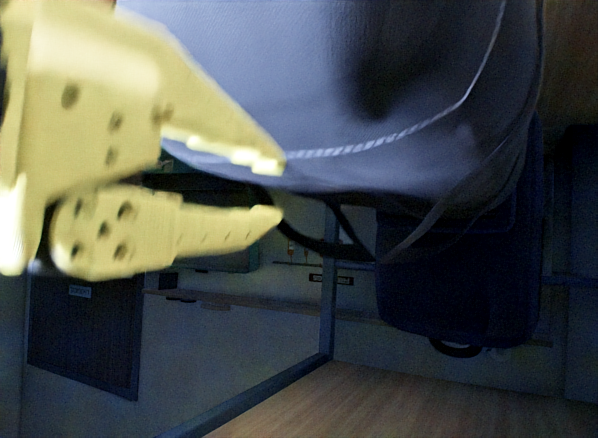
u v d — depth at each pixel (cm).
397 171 22.7
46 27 8.7
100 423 230.3
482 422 65.5
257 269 188.9
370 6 15.6
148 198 10.2
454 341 73.0
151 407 213.9
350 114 18.1
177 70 11.9
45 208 9.2
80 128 8.8
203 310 203.3
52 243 8.9
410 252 38.6
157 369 213.7
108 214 9.4
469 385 84.6
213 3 18.0
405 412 68.9
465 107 18.9
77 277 244.8
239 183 169.1
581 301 114.6
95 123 9.0
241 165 24.2
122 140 9.5
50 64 8.3
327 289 98.4
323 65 16.9
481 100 19.2
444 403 73.8
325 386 79.8
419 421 65.4
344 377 86.0
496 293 67.5
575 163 131.8
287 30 16.8
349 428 61.7
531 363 140.1
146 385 216.4
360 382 83.4
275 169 16.4
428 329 73.8
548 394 136.9
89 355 235.9
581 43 49.2
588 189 110.1
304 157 21.5
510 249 65.9
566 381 131.6
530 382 139.7
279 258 184.2
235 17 17.7
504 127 24.3
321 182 26.3
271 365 184.5
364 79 17.0
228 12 17.8
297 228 181.2
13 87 6.8
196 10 18.5
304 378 83.9
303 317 179.2
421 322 74.1
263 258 187.9
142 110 9.9
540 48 24.5
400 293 75.8
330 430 60.7
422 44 16.2
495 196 40.7
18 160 8.1
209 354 199.8
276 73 17.9
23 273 267.5
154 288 203.4
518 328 65.9
